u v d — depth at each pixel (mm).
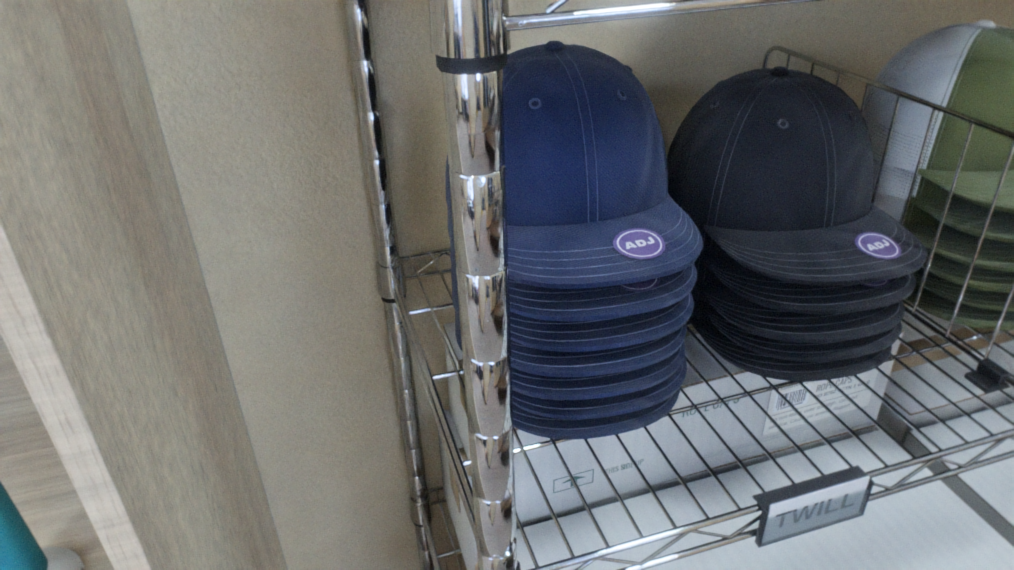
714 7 307
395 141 768
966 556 727
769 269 568
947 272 666
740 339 623
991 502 809
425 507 1009
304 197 769
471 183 314
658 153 553
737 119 602
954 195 665
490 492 413
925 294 705
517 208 530
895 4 866
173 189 689
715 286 649
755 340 617
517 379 550
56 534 501
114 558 393
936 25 899
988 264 633
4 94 320
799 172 583
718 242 612
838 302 565
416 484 986
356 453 965
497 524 427
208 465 614
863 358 615
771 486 815
